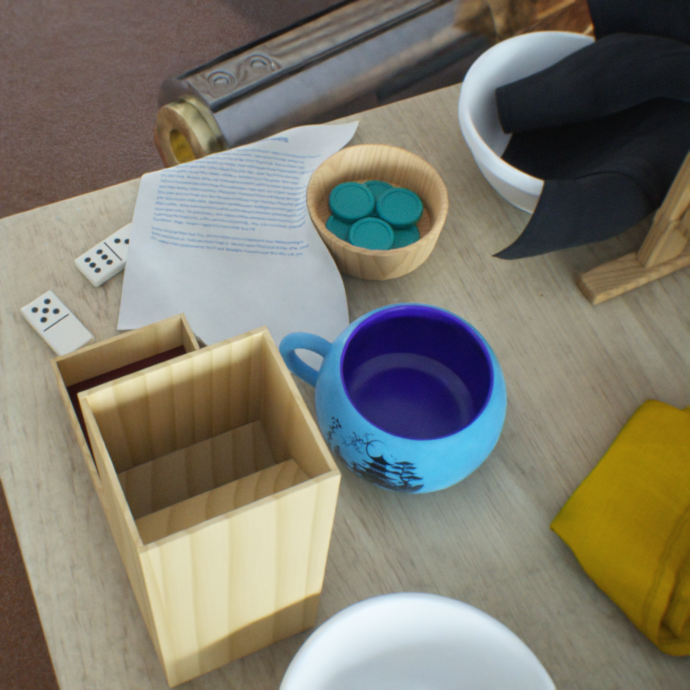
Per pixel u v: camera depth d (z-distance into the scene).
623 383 0.685
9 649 1.346
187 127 1.282
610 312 0.713
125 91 1.833
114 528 0.573
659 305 0.716
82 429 0.666
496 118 0.778
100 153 1.762
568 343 0.701
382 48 1.346
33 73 1.855
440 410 0.669
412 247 0.698
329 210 0.751
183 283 0.725
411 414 0.667
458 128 0.796
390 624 0.562
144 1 1.945
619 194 0.686
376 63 1.342
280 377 0.468
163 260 0.733
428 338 0.677
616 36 0.736
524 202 0.725
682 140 0.702
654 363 0.693
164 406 0.490
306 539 0.483
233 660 0.595
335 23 1.340
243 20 1.919
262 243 0.742
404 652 0.574
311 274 0.725
